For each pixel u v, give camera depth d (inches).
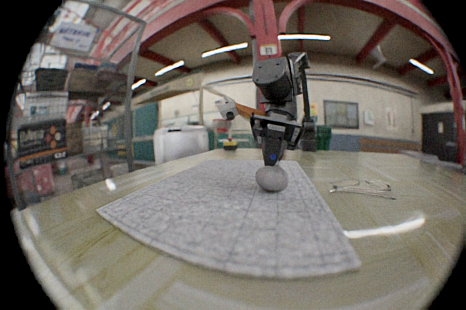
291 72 8.82
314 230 5.29
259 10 53.90
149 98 102.66
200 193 9.87
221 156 27.56
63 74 10.59
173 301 2.29
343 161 19.91
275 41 56.53
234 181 12.47
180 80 132.03
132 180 12.60
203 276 3.44
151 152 162.47
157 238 4.79
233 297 2.72
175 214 6.89
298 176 13.20
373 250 3.23
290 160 22.06
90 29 10.46
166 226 5.74
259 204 8.20
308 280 3.03
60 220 3.19
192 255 4.18
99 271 2.16
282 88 8.69
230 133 189.75
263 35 57.49
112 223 5.03
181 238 5.05
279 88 8.61
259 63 9.05
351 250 3.57
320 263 3.46
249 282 3.27
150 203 7.82
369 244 3.62
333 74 149.78
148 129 158.86
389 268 2.05
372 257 2.94
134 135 171.59
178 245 4.60
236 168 17.14
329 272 2.98
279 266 3.68
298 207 7.49
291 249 4.41
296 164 18.36
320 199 8.13
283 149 9.29
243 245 4.84
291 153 29.62
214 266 3.76
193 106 229.57
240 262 3.98
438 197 3.40
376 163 17.16
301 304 2.24
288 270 3.46
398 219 4.17
